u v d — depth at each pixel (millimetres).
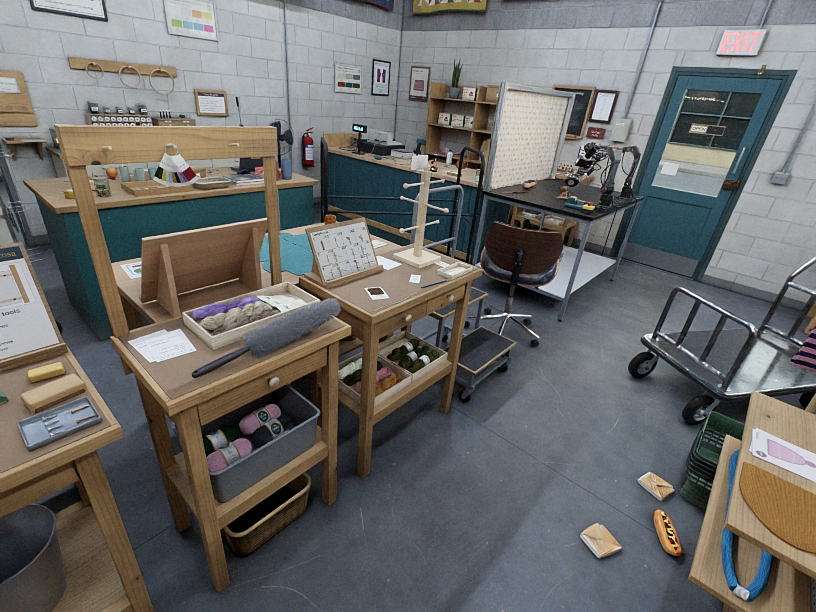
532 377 2775
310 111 5648
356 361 2072
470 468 2049
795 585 1062
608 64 4647
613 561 1688
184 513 1619
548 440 2266
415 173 4383
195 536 1634
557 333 3342
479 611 1482
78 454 893
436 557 1641
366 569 1577
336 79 5751
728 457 1447
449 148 6337
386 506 1823
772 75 3821
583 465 2129
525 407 2495
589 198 3740
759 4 3745
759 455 1168
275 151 1381
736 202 4259
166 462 1471
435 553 1655
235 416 1643
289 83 5282
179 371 1128
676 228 4685
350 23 5609
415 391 2022
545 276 2855
